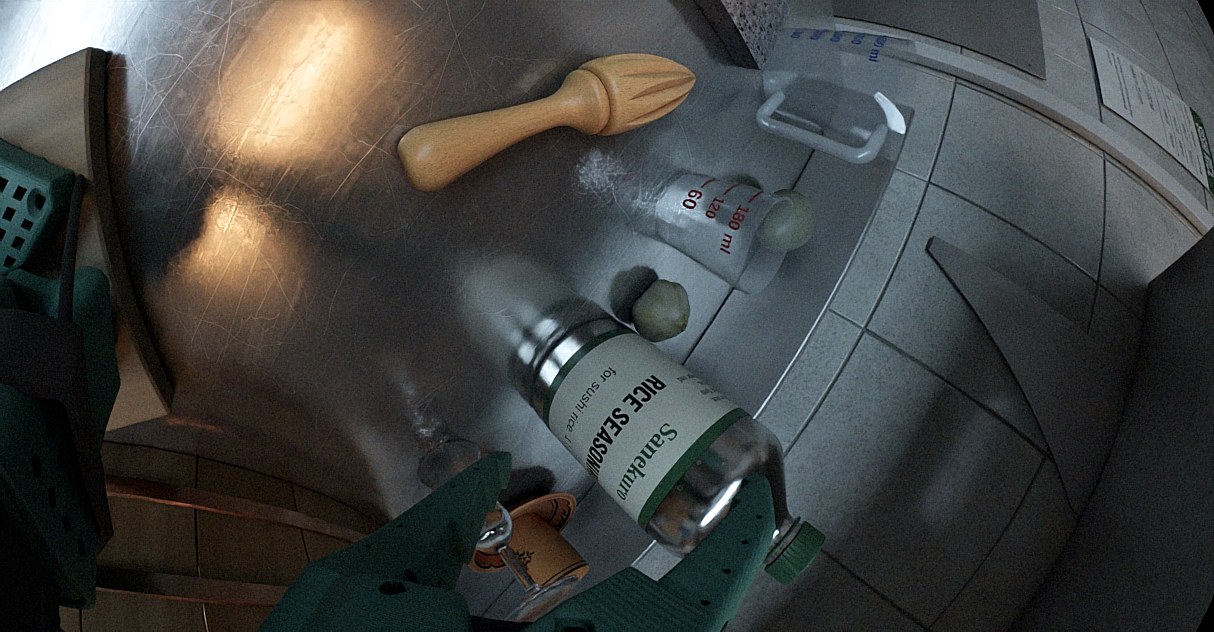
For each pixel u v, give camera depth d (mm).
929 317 283
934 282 287
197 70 60
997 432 210
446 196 155
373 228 139
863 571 246
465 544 79
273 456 144
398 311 165
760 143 297
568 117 147
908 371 284
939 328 274
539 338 238
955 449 234
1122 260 127
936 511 225
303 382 144
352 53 98
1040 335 197
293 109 94
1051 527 136
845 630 229
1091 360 148
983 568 172
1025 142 228
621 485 194
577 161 191
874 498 267
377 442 190
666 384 209
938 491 231
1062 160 191
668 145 228
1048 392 179
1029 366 199
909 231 315
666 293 271
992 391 224
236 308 109
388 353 171
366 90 109
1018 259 228
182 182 75
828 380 329
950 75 301
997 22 240
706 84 221
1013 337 217
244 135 86
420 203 149
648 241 262
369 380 170
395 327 168
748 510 78
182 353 95
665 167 236
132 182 58
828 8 268
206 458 115
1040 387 186
